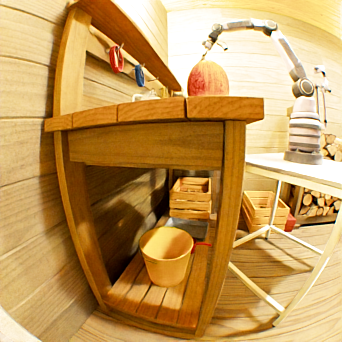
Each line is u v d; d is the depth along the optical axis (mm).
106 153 365
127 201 887
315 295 392
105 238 677
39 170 369
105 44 511
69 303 395
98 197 640
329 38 805
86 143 378
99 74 582
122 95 777
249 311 487
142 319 505
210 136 292
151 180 1246
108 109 293
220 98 233
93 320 453
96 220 622
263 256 862
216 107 238
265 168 506
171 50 1508
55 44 337
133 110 278
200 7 1272
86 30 374
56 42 338
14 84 250
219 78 313
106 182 696
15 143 288
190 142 305
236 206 276
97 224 627
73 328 351
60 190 412
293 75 508
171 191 1216
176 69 1543
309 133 483
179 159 317
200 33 1377
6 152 263
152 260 546
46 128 361
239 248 992
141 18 856
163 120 291
